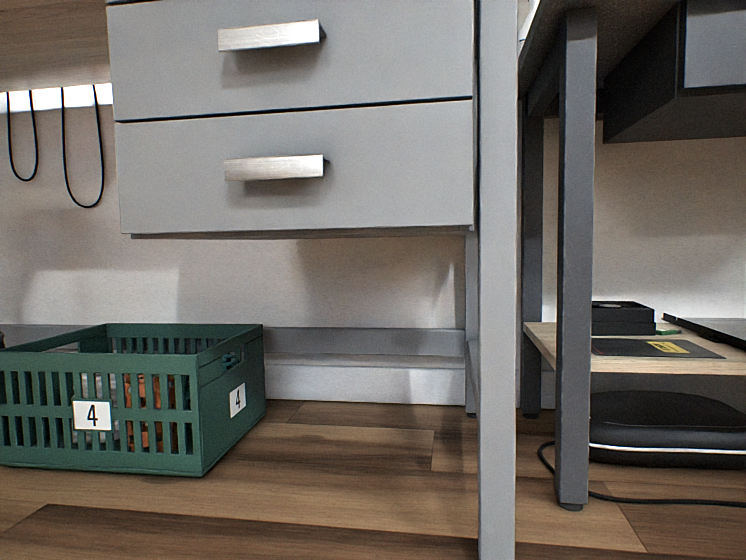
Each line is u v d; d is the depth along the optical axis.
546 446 0.909
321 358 1.195
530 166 1.000
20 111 1.273
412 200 0.510
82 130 1.248
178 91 0.542
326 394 1.187
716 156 1.009
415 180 0.507
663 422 0.812
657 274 1.048
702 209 1.022
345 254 1.161
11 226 1.310
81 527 0.677
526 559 0.590
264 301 1.207
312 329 1.108
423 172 0.505
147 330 1.113
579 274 0.659
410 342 1.071
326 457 0.882
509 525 0.539
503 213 0.510
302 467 0.844
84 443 0.830
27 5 0.810
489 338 0.524
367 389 1.168
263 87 0.526
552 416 1.061
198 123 0.542
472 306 1.036
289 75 0.520
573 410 0.676
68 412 0.827
